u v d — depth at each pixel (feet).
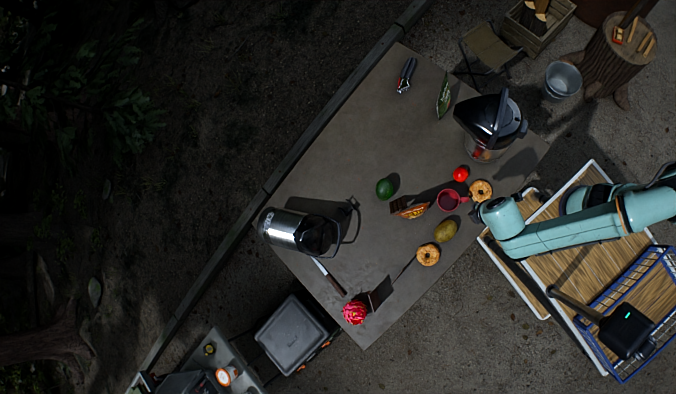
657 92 4.601
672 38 4.385
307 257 4.100
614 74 4.326
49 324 11.502
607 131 5.102
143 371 7.146
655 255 2.345
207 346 5.320
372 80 3.999
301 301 5.354
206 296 8.734
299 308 5.334
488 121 2.441
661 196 1.085
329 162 4.119
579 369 4.817
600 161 5.137
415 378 6.176
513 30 5.606
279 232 3.654
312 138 7.455
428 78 3.701
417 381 6.149
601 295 2.575
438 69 3.660
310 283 4.043
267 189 7.777
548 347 5.172
